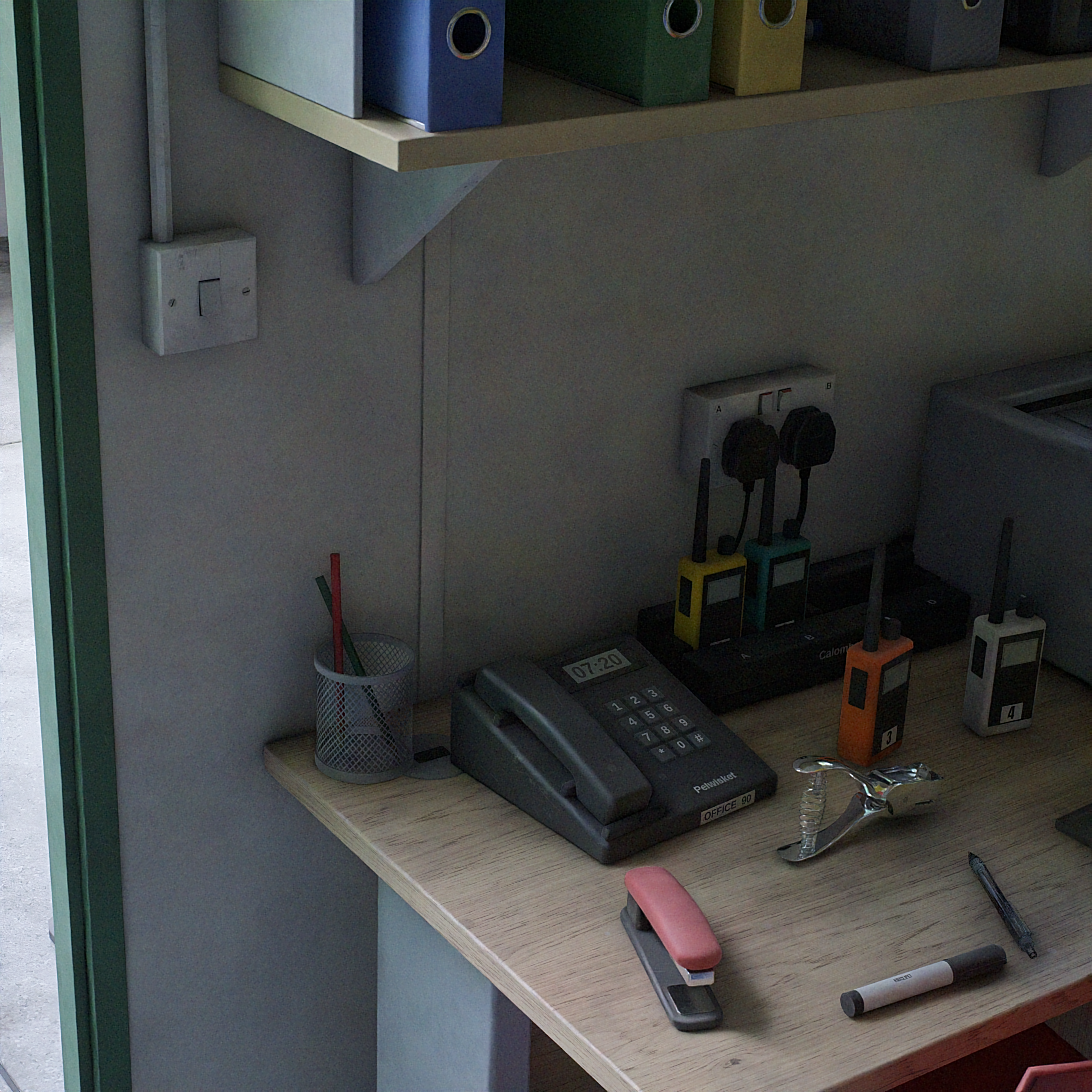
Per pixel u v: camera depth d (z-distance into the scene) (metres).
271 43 1.522
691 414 1.967
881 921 1.630
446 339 1.798
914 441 2.164
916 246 2.068
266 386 1.720
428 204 1.606
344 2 1.425
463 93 1.425
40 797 3.158
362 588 1.845
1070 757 1.870
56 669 1.717
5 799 3.149
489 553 1.909
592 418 1.920
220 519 1.741
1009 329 2.183
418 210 1.620
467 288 1.795
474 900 1.636
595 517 1.963
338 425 1.772
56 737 1.744
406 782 1.790
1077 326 2.239
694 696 1.844
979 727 1.892
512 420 1.871
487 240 1.789
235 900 1.889
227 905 1.886
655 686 1.842
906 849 1.724
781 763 1.842
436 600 1.891
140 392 1.659
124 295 1.623
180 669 1.771
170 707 1.779
